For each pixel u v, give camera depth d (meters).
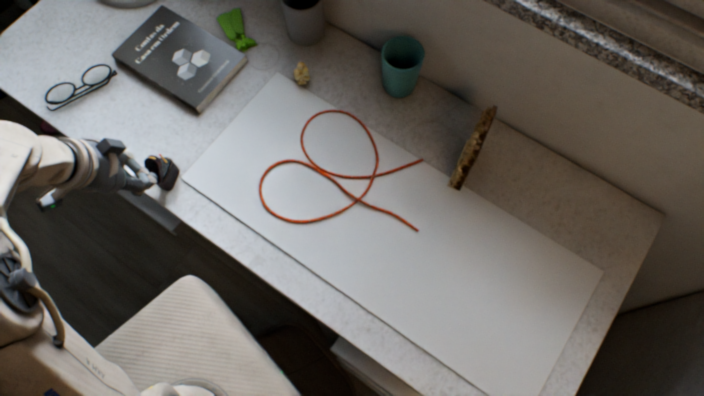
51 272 1.507
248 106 0.842
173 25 0.885
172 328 0.666
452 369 0.689
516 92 0.769
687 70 0.571
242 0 0.928
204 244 1.538
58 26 0.907
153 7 0.923
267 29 0.904
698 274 0.863
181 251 1.530
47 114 0.840
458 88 0.849
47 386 0.352
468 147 0.691
